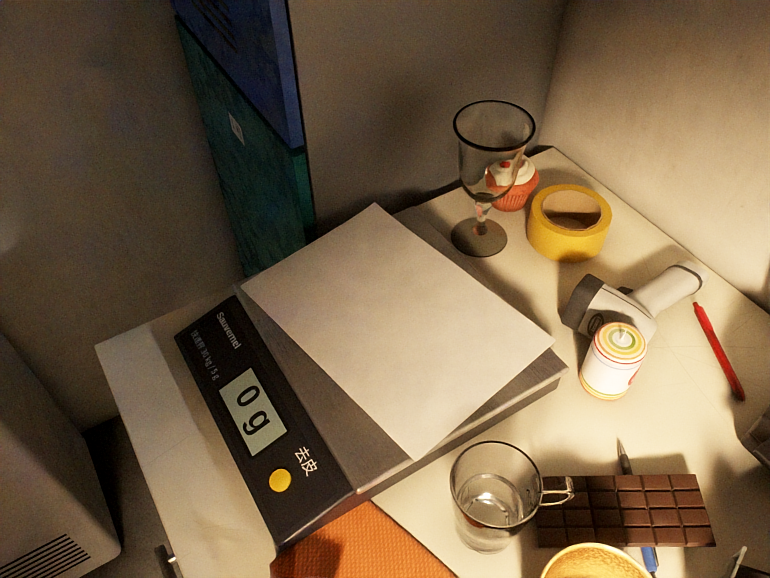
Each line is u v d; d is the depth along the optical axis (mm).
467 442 683
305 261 777
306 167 818
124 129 1131
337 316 721
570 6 869
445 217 907
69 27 978
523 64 902
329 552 610
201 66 1017
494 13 812
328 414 642
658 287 765
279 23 669
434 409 643
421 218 823
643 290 761
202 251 1412
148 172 1213
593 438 683
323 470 618
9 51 956
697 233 841
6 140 1038
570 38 893
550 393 720
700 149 784
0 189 1085
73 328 1363
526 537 618
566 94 945
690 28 729
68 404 1503
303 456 631
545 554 607
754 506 633
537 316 791
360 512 635
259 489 627
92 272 1295
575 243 818
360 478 598
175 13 1047
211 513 638
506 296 812
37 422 1168
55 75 1012
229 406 682
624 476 639
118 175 1184
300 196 845
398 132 860
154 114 1142
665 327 776
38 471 1066
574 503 627
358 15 710
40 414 1220
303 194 846
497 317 716
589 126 931
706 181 795
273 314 725
